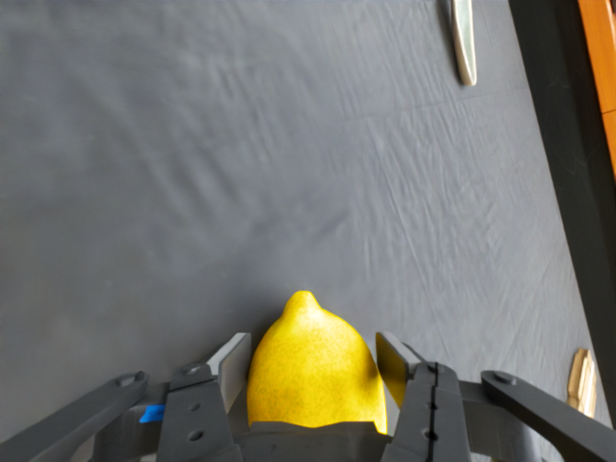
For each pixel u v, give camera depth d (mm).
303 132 169
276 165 154
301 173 164
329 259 171
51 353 92
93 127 105
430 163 259
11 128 92
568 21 545
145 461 104
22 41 96
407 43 257
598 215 633
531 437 57
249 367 112
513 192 395
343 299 174
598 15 501
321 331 102
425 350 222
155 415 63
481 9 396
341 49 199
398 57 245
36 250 92
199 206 126
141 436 61
